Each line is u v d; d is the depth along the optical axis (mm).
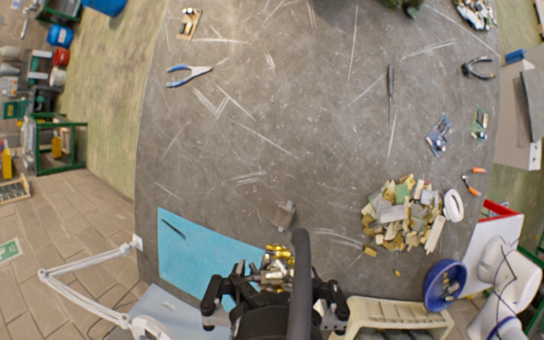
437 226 426
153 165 601
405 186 444
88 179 1646
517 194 1061
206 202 579
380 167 489
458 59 409
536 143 461
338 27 467
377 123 479
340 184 511
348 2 452
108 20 1592
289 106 511
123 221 1337
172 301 630
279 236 552
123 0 1456
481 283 510
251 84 521
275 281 219
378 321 424
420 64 439
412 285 503
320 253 539
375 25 449
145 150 601
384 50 453
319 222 530
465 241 458
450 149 447
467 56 400
